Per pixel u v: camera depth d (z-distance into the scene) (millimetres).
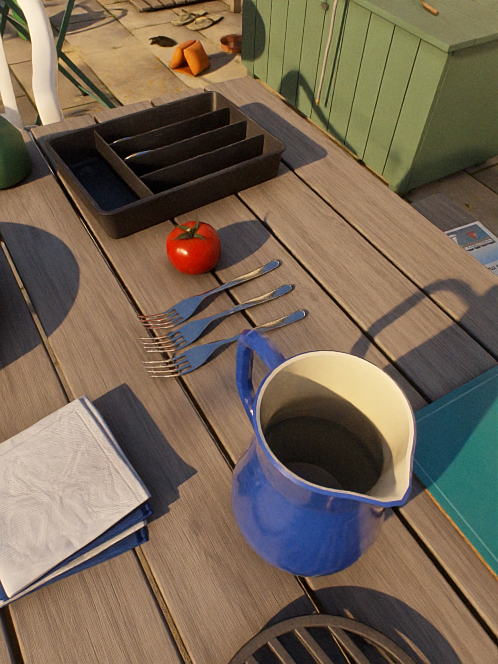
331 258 644
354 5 1731
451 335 573
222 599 396
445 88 1596
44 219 670
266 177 735
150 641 376
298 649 377
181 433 483
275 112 868
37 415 489
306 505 287
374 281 622
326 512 291
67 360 531
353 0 1689
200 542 422
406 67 1645
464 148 1898
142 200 624
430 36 1491
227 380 523
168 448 473
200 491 449
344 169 769
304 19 1978
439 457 472
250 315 580
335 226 684
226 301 591
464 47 1489
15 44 2648
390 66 1700
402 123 1752
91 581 400
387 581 408
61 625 380
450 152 1867
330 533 307
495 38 1534
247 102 886
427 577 412
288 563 337
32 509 413
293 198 719
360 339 564
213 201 708
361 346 558
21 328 555
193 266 586
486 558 417
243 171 696
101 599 392
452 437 485
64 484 427
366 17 1707
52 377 517
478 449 478
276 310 586
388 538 430
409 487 261
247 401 410
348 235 674
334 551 323
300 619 373
